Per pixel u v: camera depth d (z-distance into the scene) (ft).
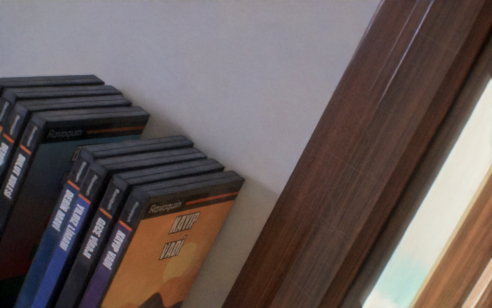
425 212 2.550
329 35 2.553
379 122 2.457
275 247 2.642
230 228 2.737
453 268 7.540
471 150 2.594
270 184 2.668
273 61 2.636
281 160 2.647
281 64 2.625
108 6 2.878
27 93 2.475
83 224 2.329
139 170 2.366
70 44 2.955
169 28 2.783
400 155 2.437
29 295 2.447
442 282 7.598
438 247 2.934
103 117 2.568
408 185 2.482
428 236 2.737
